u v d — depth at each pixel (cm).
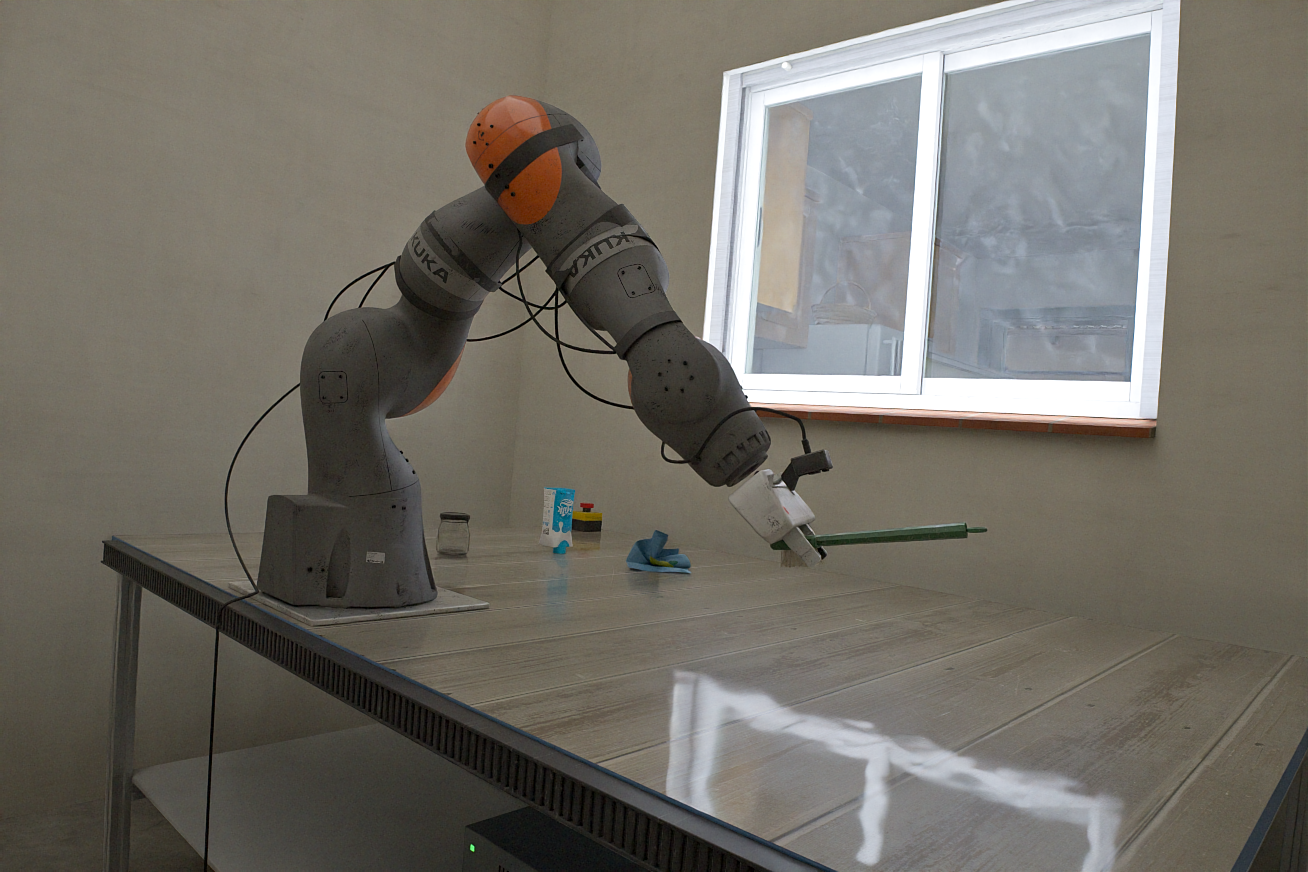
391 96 261.7
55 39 194.7
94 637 209.6
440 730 87.4
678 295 260.5
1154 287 178.8
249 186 231.6
